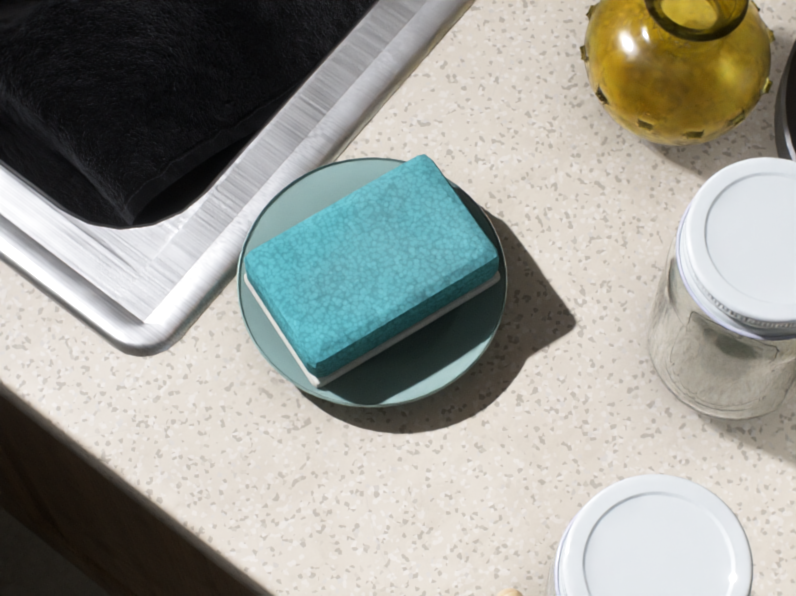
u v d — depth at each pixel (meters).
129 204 1.056
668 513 0.750
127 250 0.928
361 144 0.952
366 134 0.954
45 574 1.806
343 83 0.962
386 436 0.897
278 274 0.878
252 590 0.899
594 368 0.910
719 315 0.794
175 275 0.923
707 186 0.800
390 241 0.884
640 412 0.902
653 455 0.895
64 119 1.058
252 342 0.913
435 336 0.904
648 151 0.952
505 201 0.941
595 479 0.890
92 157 1.058
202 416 0.900
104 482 1.219
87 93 1.061
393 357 0.902
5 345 0.912
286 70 1.113
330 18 1.089
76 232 0.931
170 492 0.886
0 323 0.916
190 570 1.296
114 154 1.056
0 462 1.490
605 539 0.746
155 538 1.262
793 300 0.783
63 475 1.313
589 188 0.944
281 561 0.875
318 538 0.879
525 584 0.872
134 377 0.907
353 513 0.883
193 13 1.099
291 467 0.891
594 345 0.914
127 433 0.896
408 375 0.893
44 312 0.918
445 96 0.962
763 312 0.780
